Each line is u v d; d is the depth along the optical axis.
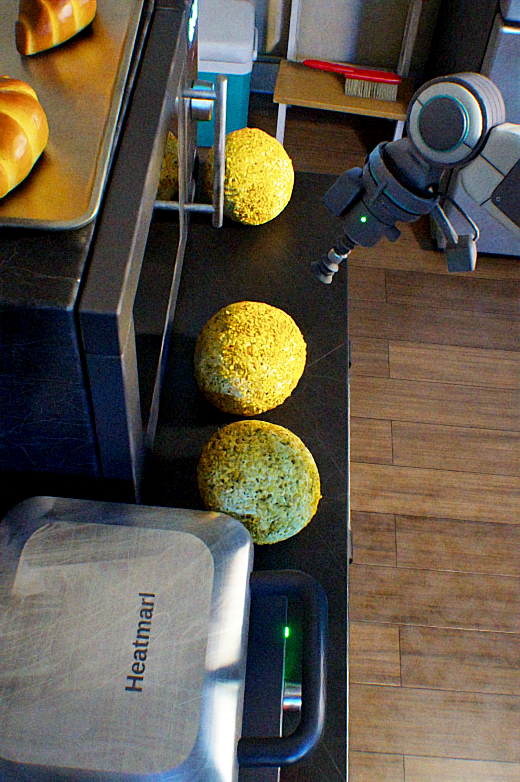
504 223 0.665
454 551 1.838
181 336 0.933
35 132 0.614
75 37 0.747
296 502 0.739
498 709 1.636
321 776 0.668
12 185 0.608
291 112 2.757
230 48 2.360
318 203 1.082
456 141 0.649
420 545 1.841
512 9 1.778
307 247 1.032
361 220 0.729
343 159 2.627
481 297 2.308
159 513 0.673
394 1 2.562
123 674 0.589
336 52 2.702
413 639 1.711
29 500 0.674
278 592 0.652
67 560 0.637
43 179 0.630
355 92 2.395
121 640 0.603
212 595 0.629
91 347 0.587
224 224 1.047
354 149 2.662
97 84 0.707
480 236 2.258
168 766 0.554
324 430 0.871
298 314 0.965
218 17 2.436
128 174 0.645
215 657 0.603
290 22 2.401
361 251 2.384
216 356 0.822
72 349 0.590
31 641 0.598
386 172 0.689
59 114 0.679
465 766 1.567
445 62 2.381
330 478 0.837
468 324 2.244
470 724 1.615
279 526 0.739
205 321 0.949
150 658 0.597
